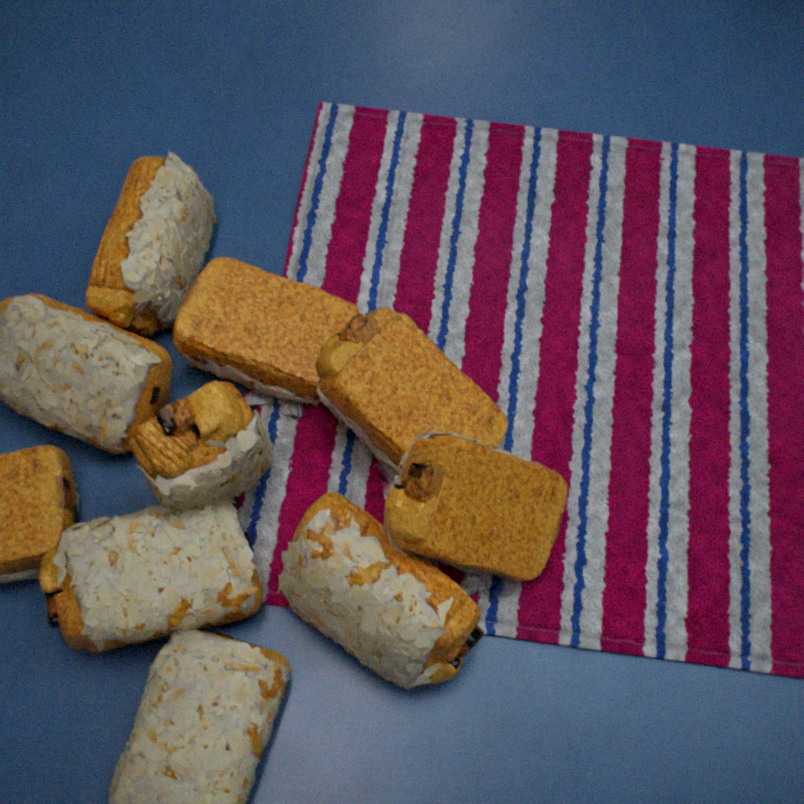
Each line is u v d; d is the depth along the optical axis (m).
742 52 0.833
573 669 0.634
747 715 0.625
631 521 0.669
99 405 0.642
